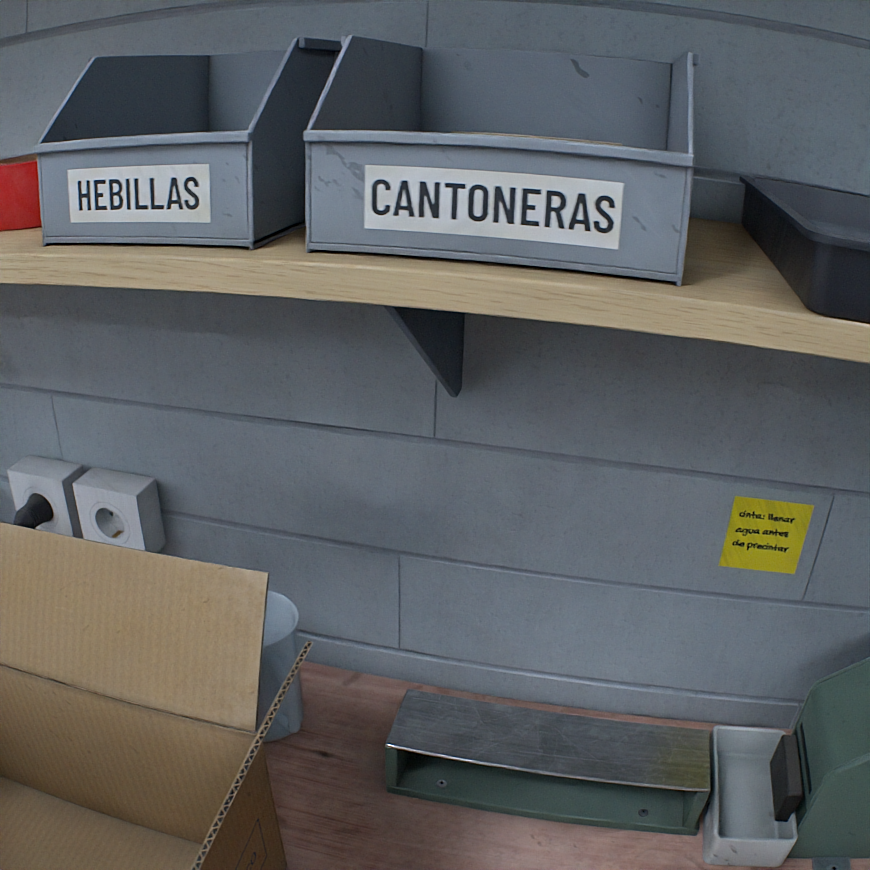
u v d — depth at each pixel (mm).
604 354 660
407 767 719
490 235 384
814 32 511
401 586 806
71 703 564
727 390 648
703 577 726
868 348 344
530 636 797
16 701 583
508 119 561
